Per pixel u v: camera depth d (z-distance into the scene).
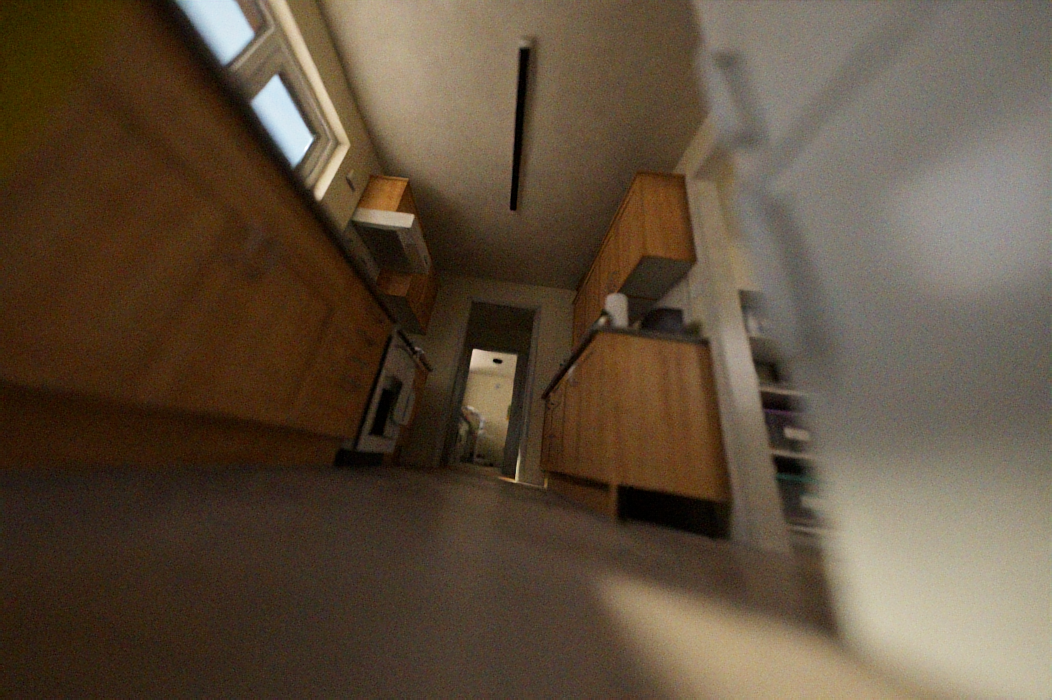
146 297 0.614
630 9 1.461
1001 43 0.259
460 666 0.236
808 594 0.611
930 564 0.257
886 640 0.278
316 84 1.742
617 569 0.565
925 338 0.281
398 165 2.478
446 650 0.252
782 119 0.485
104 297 0.552
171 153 0.615
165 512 0.469
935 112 0.297
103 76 0.506
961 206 0.269
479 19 1.577
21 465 0.517
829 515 0.339
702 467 1.262
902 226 0.310
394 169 2.520
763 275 0.417
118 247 0.561
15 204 0.442
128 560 0.311
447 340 3.481
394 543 0.502
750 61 0.584
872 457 0.307
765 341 0.388
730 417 1.278
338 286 1.245
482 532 0.676
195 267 0.698
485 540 0.614
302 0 1.523
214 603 0.264
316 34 1.643
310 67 1.666
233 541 0.402
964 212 0.267
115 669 0.184
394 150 2.357
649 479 1.241
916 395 0.281
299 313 1.054
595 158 2.169
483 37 1.642
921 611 0.259
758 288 0.414
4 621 0.206
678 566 0.663
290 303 1.005
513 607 0.347
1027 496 0.216
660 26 1.499
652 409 1.359
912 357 0.288
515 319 5.022
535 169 2.322
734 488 1.203
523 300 3.710
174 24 0.584
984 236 0.253
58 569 0.275
